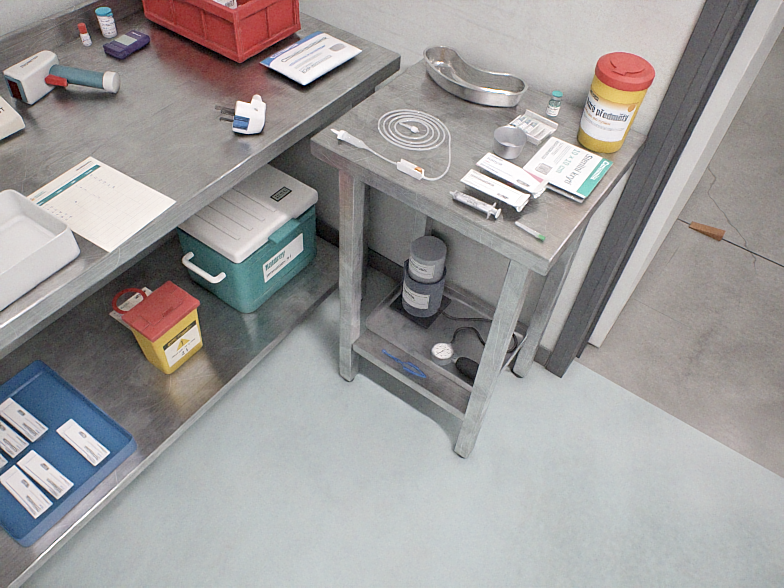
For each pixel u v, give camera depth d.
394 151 1.224
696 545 1.637
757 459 1.805
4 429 1.491
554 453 1.782
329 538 1.598
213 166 1.167
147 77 1.340
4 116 1.170
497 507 1.673
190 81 1.339
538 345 1.826
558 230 1.107
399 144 1.239
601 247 1.551
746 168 2.674
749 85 2.031
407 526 1.628
